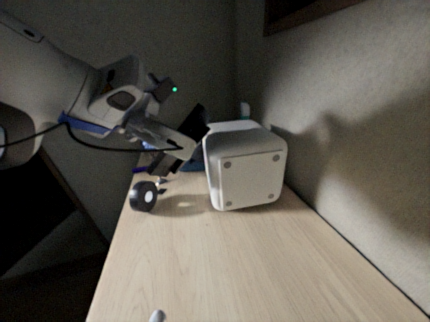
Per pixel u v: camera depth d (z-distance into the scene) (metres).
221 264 0.308
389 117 0.239
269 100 0.525
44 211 1.602
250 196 0.393
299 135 0.424
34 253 1.218
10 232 1.397
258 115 0.613
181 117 0.785
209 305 0.255
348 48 0.274
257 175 0.365
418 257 0.237
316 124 0.366
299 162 0.444
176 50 0.653
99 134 0.223
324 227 0.368
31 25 0.513
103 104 0.193
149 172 0.321
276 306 0.250
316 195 0.406
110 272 0.304
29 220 1.507
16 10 0.491
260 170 0.359
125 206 0.456
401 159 0.234
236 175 0.353
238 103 0.779
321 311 0.242
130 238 0.366
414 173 0.224
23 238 1.338
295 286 0.271
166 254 0.330
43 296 0.973
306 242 0.338
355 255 0.311
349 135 0.299
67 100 0.178
